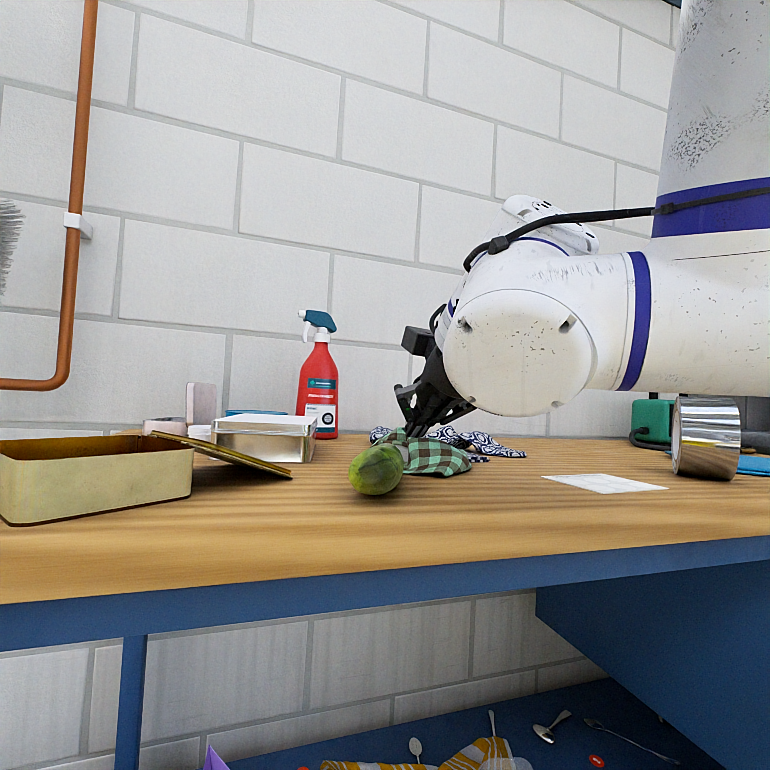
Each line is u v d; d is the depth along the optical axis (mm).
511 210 353
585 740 939
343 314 980
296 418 639
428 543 315
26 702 773
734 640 620
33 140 785
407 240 1035
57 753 788
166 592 292
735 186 216
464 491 411
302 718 940
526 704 1041
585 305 252
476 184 1104
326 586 329
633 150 1291
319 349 814
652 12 1323
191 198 874
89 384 810
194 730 866
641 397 1292
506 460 653
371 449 354
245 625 903
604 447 967
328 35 974
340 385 976
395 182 1026
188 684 863
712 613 651
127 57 838
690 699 674
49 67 794
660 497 434
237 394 900
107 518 271
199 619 299
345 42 988
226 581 268
